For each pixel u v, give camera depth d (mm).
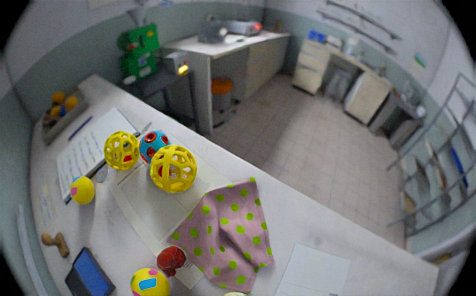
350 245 231
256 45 1366
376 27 1151
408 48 937
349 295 161
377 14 977
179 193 287
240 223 254
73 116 392
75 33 393
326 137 1738
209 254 219
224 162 341
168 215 257
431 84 873
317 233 253
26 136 256
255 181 295
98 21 489
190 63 1062
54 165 268
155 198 274
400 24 782
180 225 238
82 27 412
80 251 157
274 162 1448
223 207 276
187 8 1029
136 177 296
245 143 1565
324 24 1691
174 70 923
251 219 265
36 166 241
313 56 1800
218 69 1691
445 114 599
